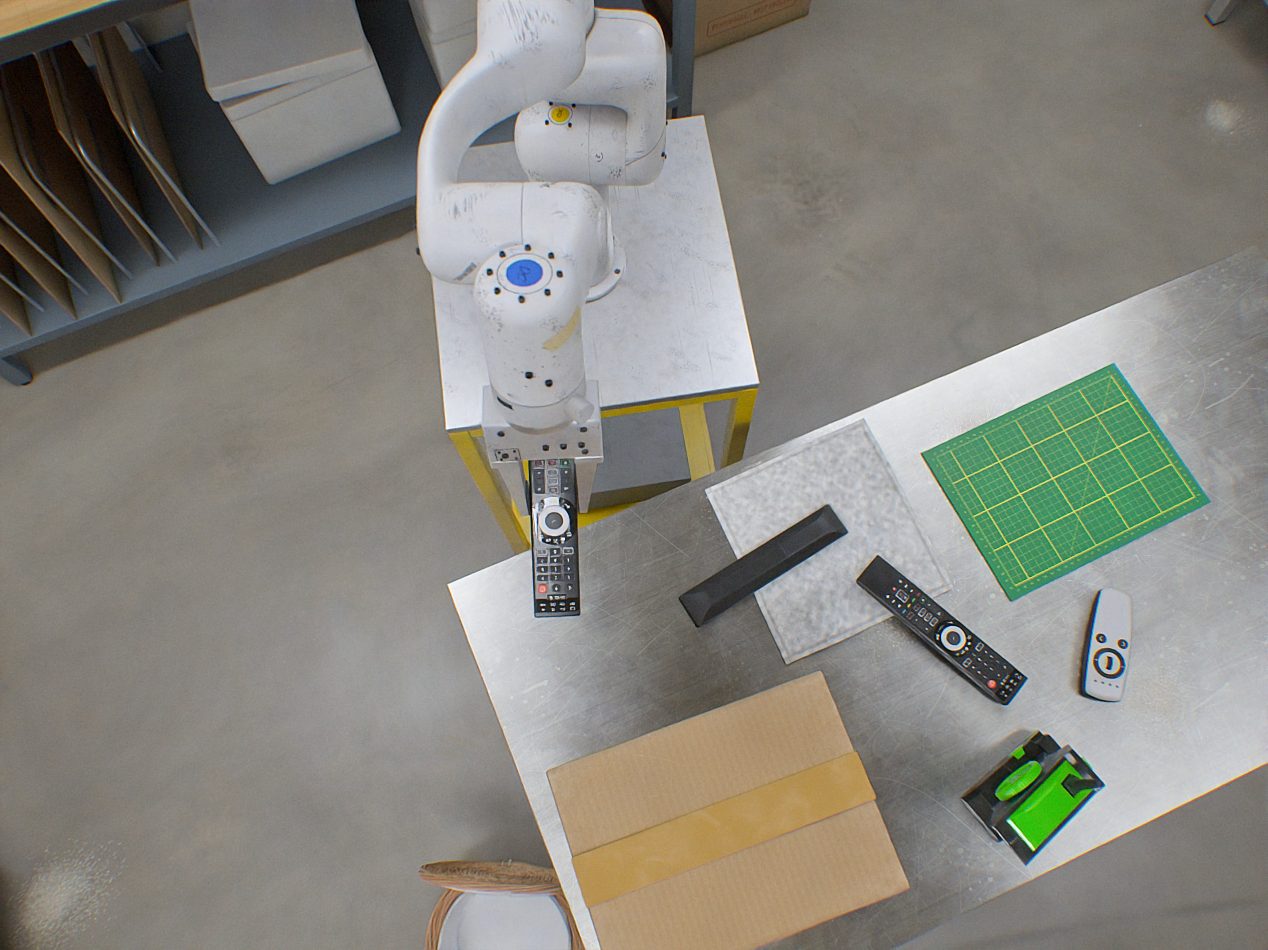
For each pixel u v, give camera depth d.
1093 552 1.238
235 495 2.255
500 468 0.858
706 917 0.930
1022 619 1.215
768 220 2.465
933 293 2.391
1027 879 1.120
